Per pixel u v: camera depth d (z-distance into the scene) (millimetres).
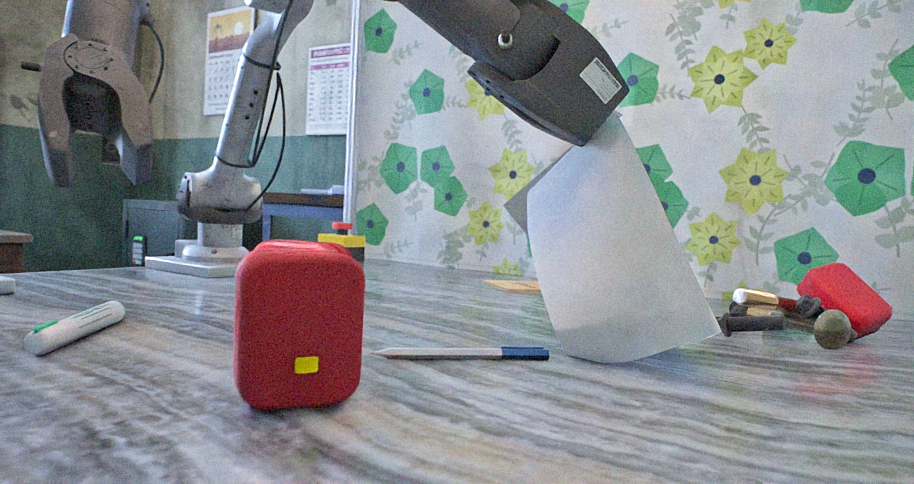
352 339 348
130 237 2454
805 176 903
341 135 2364
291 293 330
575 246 511
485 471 276
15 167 2623
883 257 847
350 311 346
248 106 837
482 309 729
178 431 301
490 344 539
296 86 2478
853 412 393
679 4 985
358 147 1330
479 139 1187
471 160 1197
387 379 413
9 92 2575
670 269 488
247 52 791
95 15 571
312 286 335
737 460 304
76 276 806
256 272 321
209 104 2747
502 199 1170
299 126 2480
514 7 501
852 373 503
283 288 328
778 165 924
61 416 308
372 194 1324
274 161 2564
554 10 503
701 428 350
